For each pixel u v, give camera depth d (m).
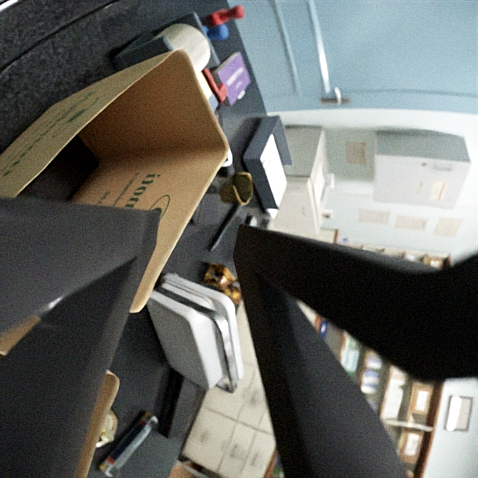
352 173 2.039
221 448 1.902
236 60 0.449
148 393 0.369
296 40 1.186
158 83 0.157
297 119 1.794
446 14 0.757
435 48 0.920
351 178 2.089
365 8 0.913
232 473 1.751
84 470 0.098
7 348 0.077
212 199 0.436
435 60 0.969
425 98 1.161
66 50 0.197
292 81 1.419
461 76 0.962
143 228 0.054
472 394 1.733
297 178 1.547
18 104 0.173
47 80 0.190
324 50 1.186
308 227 1.886
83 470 0.098
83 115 0.105
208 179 0.177
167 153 0.216
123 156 0.243
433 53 0.945
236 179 0.528
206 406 2.179
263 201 0.642
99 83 0.153
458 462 1.447
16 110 0.173
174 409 0.398
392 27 0.936
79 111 0.117
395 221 2.311
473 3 0.644
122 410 0.321
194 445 1.977
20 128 0.180
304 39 1.166
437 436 1.671
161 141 0.207
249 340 2.402
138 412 0.350
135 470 0.342
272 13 1.098
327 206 2.514
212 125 0.175
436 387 1.845
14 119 0.173
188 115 0.174
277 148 0.685
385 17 0.910
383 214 2.297
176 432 0.403
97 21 0.215
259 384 2.139
